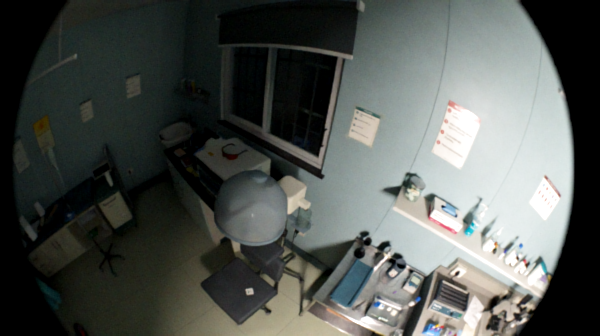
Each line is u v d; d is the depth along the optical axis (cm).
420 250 103.2
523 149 36.3
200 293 142.4
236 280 122.2
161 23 141.1
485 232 64.3
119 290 103.4
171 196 239.5
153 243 172.3
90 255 112.9
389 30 67.7
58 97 61.4
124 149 184.3
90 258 109.7
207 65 170.9
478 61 42.7
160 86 194.7
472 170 66.0
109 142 158.9
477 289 67.7
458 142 67.9
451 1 34.7
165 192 243.1
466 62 48.3
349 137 110.9
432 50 58.5
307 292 163.0
